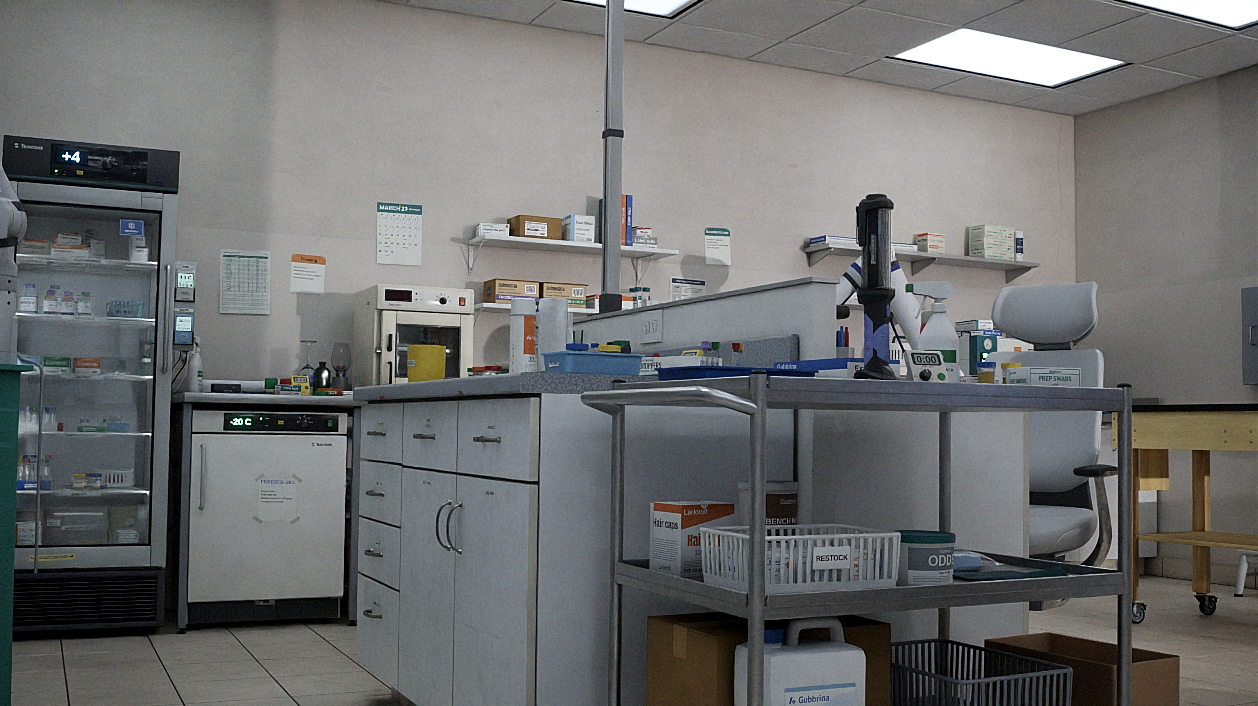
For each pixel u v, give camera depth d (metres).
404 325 5.146
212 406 5.256
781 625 2.165
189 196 5.281
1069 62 6.467
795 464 2.661
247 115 5.402
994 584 2.069
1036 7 5.598
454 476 2.798
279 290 5.431
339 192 5.565
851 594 1.942
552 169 6.024
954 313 7.068
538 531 2.389
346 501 5.517
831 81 6.768
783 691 1.922
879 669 2.182
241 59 5.400
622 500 2.322
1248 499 6.346
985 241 6.981
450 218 5.788
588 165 6.108
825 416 2.624
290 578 4.767
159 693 3.571
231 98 5.375
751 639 1.865
